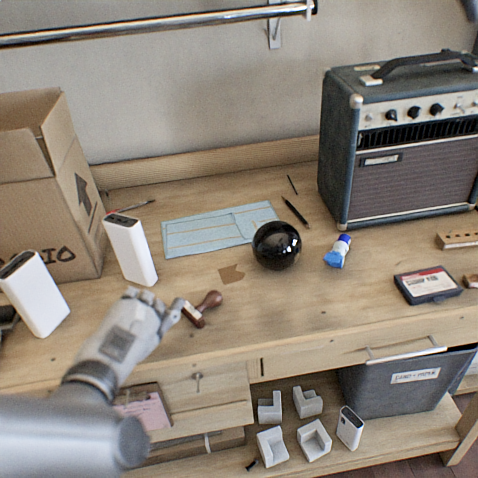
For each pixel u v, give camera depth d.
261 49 0.930
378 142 0.752
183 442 1.158
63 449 0.290
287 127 1.068
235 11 0.696
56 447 0.285
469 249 0.786
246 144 1.081
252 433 1.225
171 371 0.647
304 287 0.740
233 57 0.932
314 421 1.166
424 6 0.926
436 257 0.776
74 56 0.878
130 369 0.484
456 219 0.861
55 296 0.693
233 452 1.186
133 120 0.990
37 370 0.643
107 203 1.013
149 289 0.765
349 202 0.807
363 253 0.800
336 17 0.911
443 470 1.286
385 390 1.096
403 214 0.847
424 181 0.803
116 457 0.328
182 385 0.744
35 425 0.276
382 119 0.700
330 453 1.164
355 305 0.698
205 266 0.804
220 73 0.950
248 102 1.007
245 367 0.739
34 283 0.645
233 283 0.761
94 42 0.867
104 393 0.435
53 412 0.297
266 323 0.682
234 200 0.981
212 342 0.660
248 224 0.891
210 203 0.979
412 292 0.689
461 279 0.727
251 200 0.976
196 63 0.927
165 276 0.790
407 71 0.737
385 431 1.201
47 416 0.289
